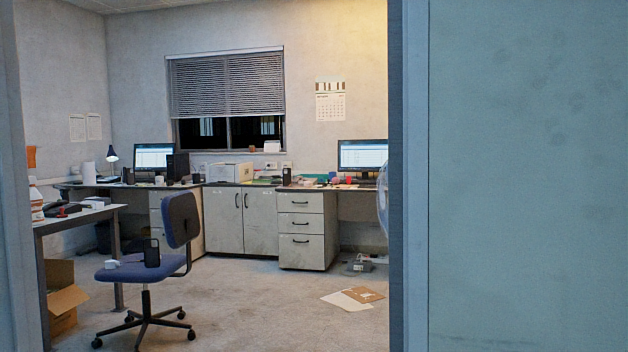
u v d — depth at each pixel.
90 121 4.703
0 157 0.979
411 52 0.639
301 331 2.631
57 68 4.285
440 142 0.640
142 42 4.788
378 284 3.409
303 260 3.732
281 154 4.466
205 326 2.731
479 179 0.630
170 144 4.608
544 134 0.601
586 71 0.580
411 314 0.677
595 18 0.571
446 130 0.636
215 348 2.446
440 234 0.653
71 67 4.453
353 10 4.126
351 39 4.158
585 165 0.591
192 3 4.546
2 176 0.983
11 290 1.009
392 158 0.815
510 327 0.638
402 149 0.807
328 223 3.808
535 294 0.624
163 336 2.608
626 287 0.592
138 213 4.782
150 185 4.111
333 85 4.248
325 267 3.705
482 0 0.606
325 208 3.697
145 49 4.786
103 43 4.888
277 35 4.356
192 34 4.612
